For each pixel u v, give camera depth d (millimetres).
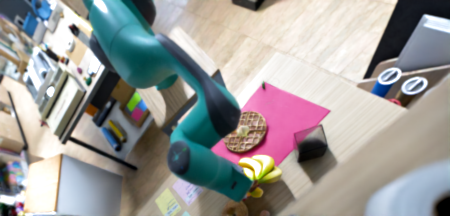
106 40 382
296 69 662
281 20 1598
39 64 1668
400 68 861
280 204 640
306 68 646
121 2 382
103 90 1499
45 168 1911
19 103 5004
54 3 1781
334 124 586
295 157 633
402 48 899
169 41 351
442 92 198
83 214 1963
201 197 803
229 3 1892
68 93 1468
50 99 1526
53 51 1714
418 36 723
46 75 1618
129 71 393
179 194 864
